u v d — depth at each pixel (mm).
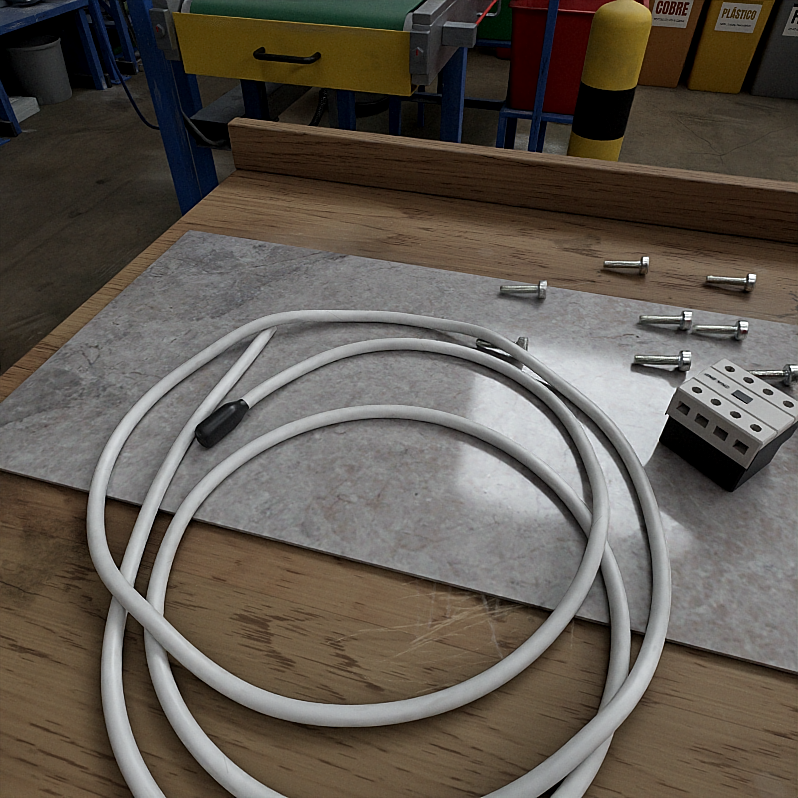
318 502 286
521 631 246
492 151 490
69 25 2955
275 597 255
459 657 238
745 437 269
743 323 369
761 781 208
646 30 833
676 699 227
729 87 3133
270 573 263
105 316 389
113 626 238
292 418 325
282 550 272
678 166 2500
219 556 269
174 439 314
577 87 1833
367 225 484
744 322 369
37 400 334
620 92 877
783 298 416
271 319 366
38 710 223
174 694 221
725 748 216
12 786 205
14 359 1596
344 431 319
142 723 220
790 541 273
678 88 3204
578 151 950
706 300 413
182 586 259
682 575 261
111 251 1986
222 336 375
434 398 337
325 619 249
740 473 282
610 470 302
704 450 293
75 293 1814
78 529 279
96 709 223
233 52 1059
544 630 237
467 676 233
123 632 240
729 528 278
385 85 1027
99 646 240
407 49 980
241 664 235
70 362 357
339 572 264
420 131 2746
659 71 3168
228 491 290
